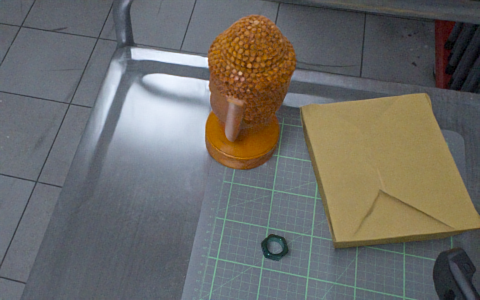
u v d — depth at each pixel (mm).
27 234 1487
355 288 562
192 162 661
